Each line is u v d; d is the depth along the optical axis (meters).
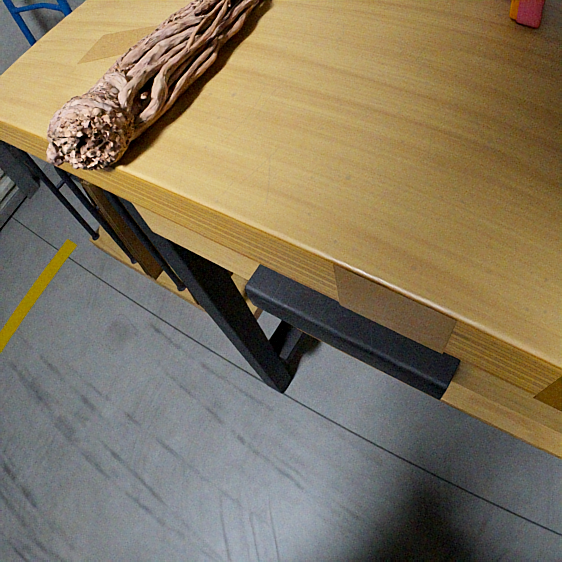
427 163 0.174
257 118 0.205
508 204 0.158
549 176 0.160
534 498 0.813
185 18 0.216
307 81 0.212
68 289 1.324
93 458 1.052
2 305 1.354
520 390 0.232
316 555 0.857
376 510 0.882
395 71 0.205
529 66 0.193
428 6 0.230
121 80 0.195
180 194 0.192
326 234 0.167
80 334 1.237
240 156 0.195
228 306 0.637
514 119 0.177
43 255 1.417
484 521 0.817
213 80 0.227
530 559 0.749
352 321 0.243
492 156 0.170
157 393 1.109
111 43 0.275
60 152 0.198
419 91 0.195
